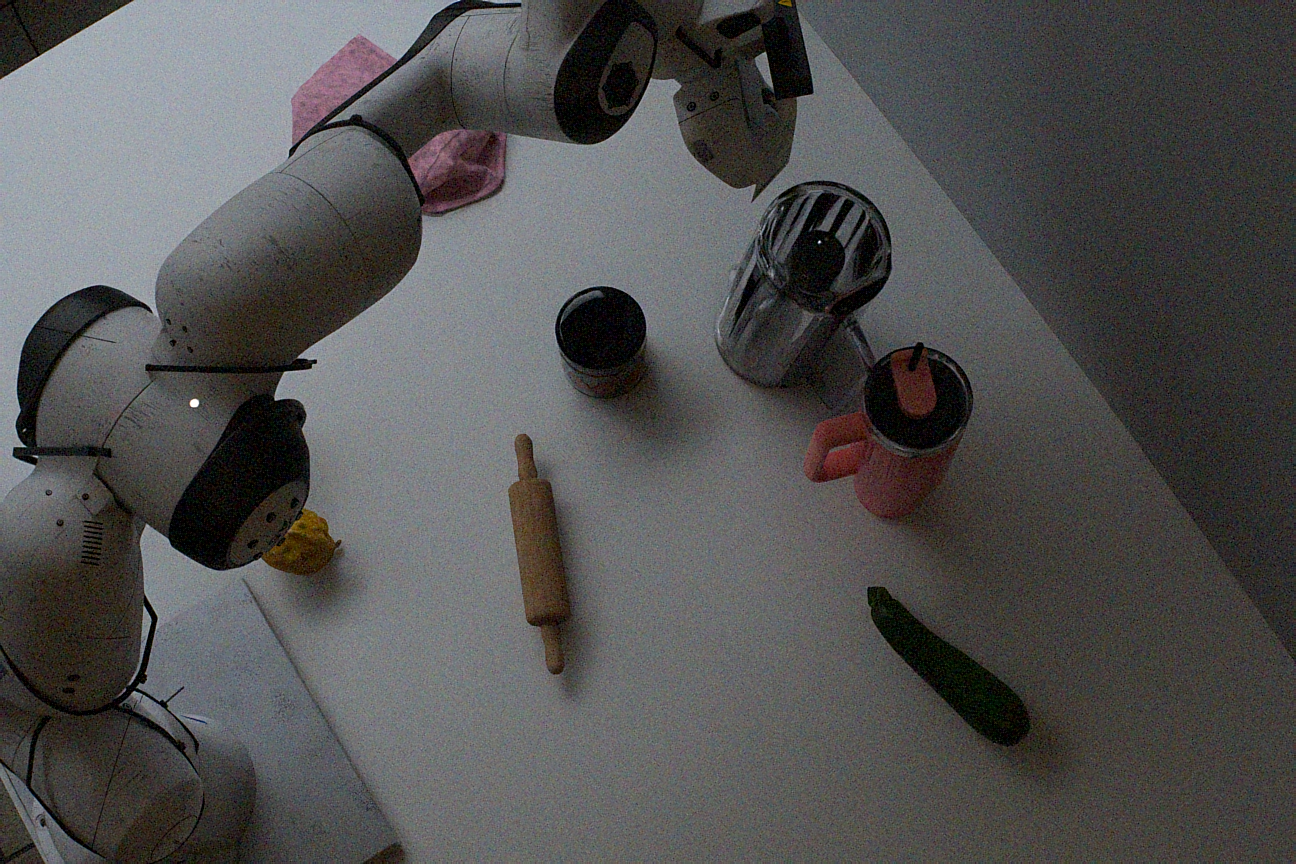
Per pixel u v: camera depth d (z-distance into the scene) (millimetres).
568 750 1653
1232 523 1625
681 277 1805
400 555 1719
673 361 1775
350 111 1228
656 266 1809
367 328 1797
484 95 1276
